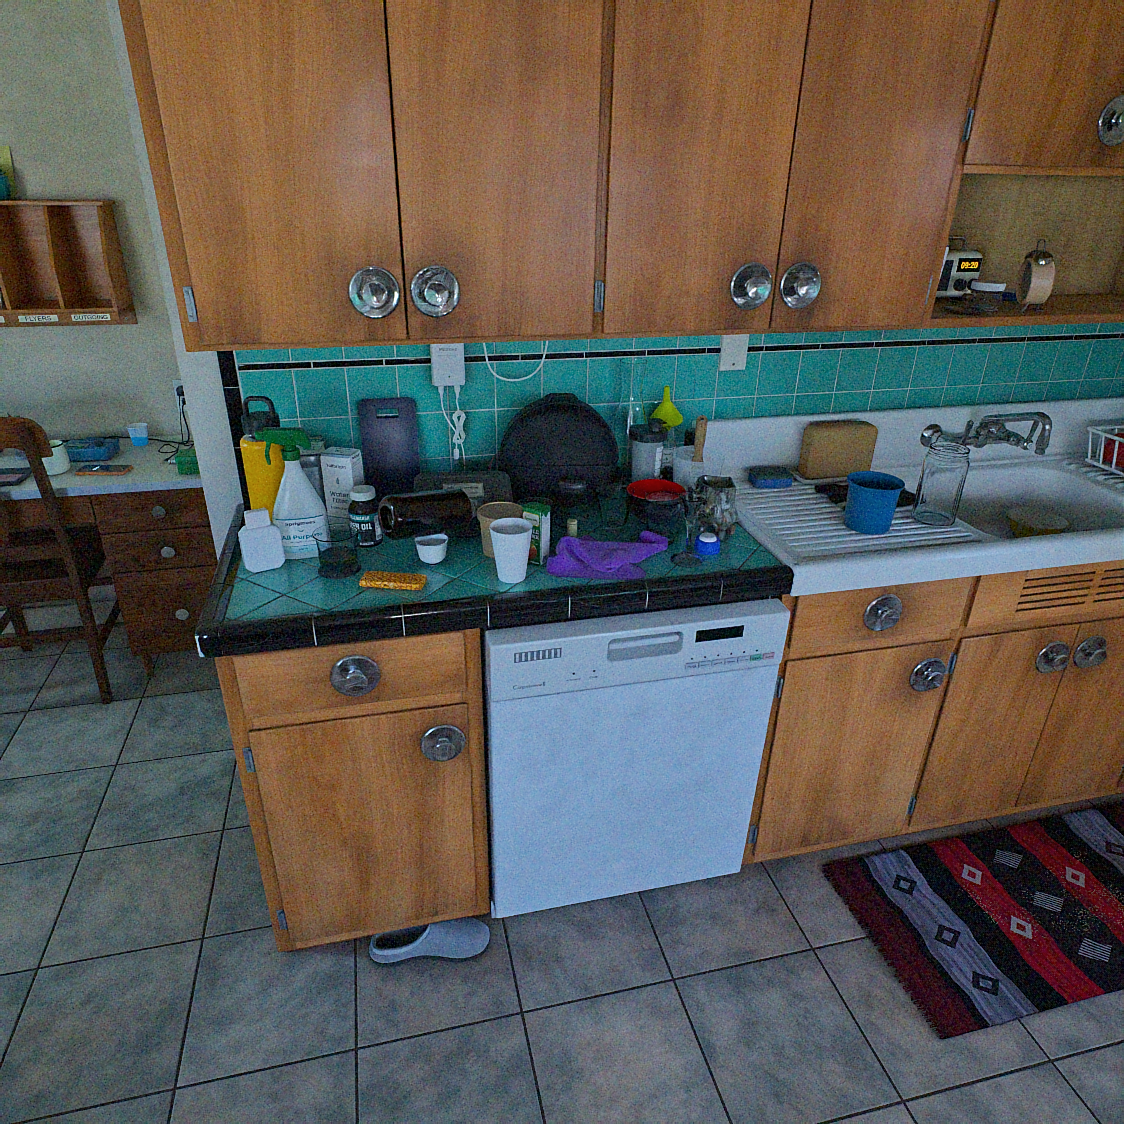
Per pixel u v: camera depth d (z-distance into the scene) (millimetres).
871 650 1722
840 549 1655
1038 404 2178
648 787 1682
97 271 2568
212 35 1184
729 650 1548
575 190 1399
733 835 1824
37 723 2535
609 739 1590
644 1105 1527
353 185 1314
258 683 1400
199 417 1712
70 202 2361
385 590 1467
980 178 1882
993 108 1510
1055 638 1839
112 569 2527
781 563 1595
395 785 1573
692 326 1560
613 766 1628
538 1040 1638
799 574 1555
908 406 2114
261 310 1365
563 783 1618
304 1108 1513
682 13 1317
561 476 1792
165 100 1205
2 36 2267
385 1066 1586
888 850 2113
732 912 1928
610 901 1952
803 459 2004
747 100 1401
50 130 2387
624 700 1550
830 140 1465
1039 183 1923
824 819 1930
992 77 1484
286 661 1394
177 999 1706
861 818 1962
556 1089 1551
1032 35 1468
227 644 1332
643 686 1545
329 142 1279
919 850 2102
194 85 1205
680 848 1802
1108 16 1485
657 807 1719
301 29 1206
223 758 2399
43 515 2405
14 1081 1549
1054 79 1514
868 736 1836
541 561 1558
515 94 1312
